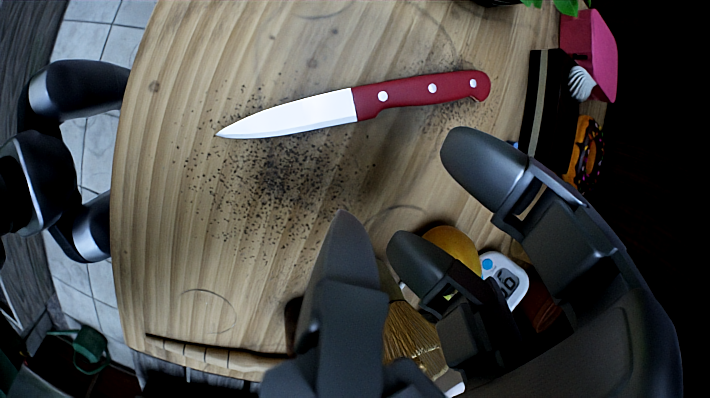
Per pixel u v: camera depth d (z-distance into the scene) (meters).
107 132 0.764
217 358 0.212
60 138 0.214
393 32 0.159
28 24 0.313
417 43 0.165
